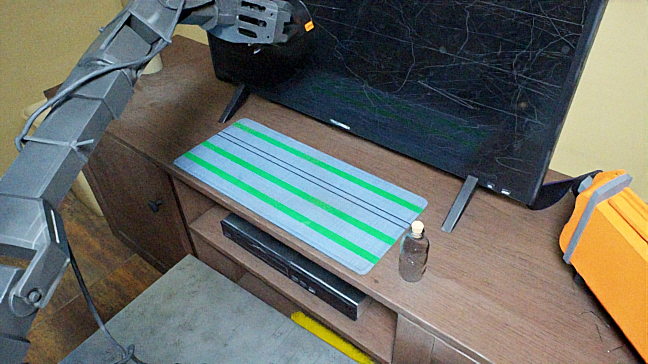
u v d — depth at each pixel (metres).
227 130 0.975
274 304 1.245
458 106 0.690
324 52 0.806
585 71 0.786
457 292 0.646
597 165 0.860
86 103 0.376
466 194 0.739
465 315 0.617
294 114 1.018
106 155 1.120
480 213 0.761
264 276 0.936
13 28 1.423
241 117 1.017
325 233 0.737
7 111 1.501
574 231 0.582
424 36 0.664
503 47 0.599
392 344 0.811
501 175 0.707
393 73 0.735
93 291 1.387
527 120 0.632
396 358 0.716
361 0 0.700
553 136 0.621
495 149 0.689
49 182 0.332
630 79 0.749
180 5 0.449
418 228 0.605
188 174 0.872
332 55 0.798
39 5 1.455
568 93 0.578
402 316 0.642
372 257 0.696
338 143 0.928
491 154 0.698
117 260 1.477
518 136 0.653
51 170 0.338
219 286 0.816
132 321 0.768
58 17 1.511
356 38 0.745
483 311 0.621
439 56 0.666
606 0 0.504
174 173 0.889
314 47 0.815
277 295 1.267
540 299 0.631
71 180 0.353
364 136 0.855
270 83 0.949
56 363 1.214
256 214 0.782
